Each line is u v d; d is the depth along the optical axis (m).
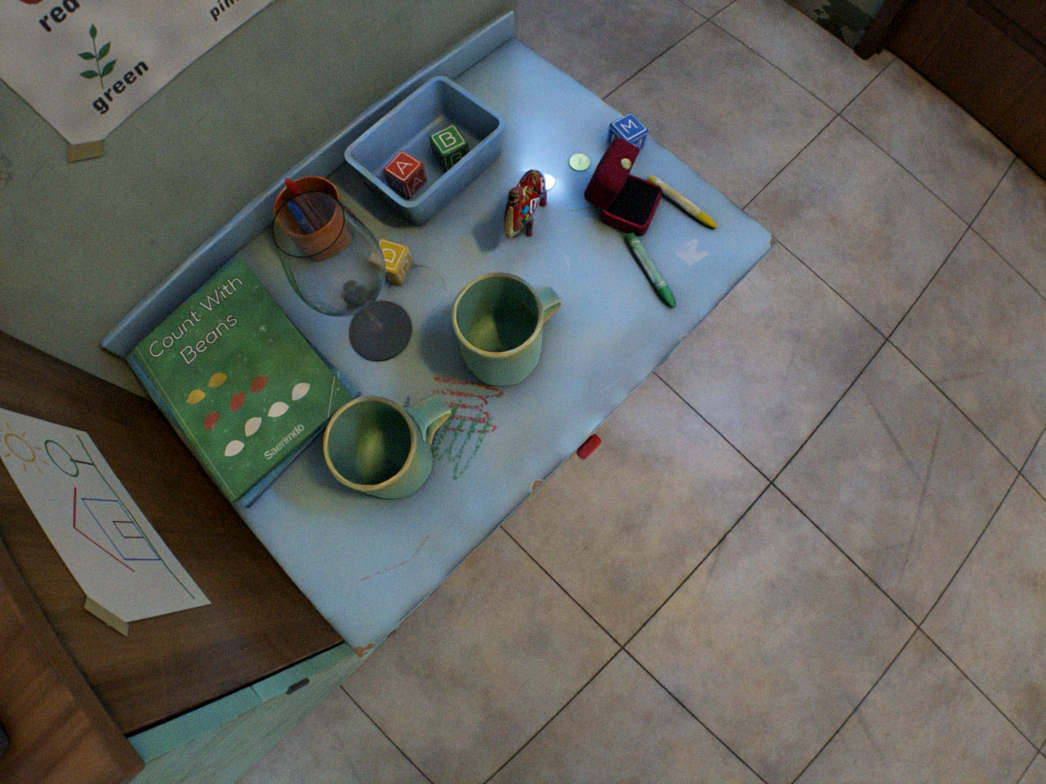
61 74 0.374
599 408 0.619
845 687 0.957
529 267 0.660
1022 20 1.017
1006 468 1.053
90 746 0.245
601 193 0.620
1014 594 0.989
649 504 1.046
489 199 0.683
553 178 0.688
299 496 0.596
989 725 0.925
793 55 1.315
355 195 0.687
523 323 0.629
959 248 1.179
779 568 1.014
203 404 0.601
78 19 0.354
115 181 0.487
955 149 1.250
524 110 0.717
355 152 0.641
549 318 0.644
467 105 0.664
